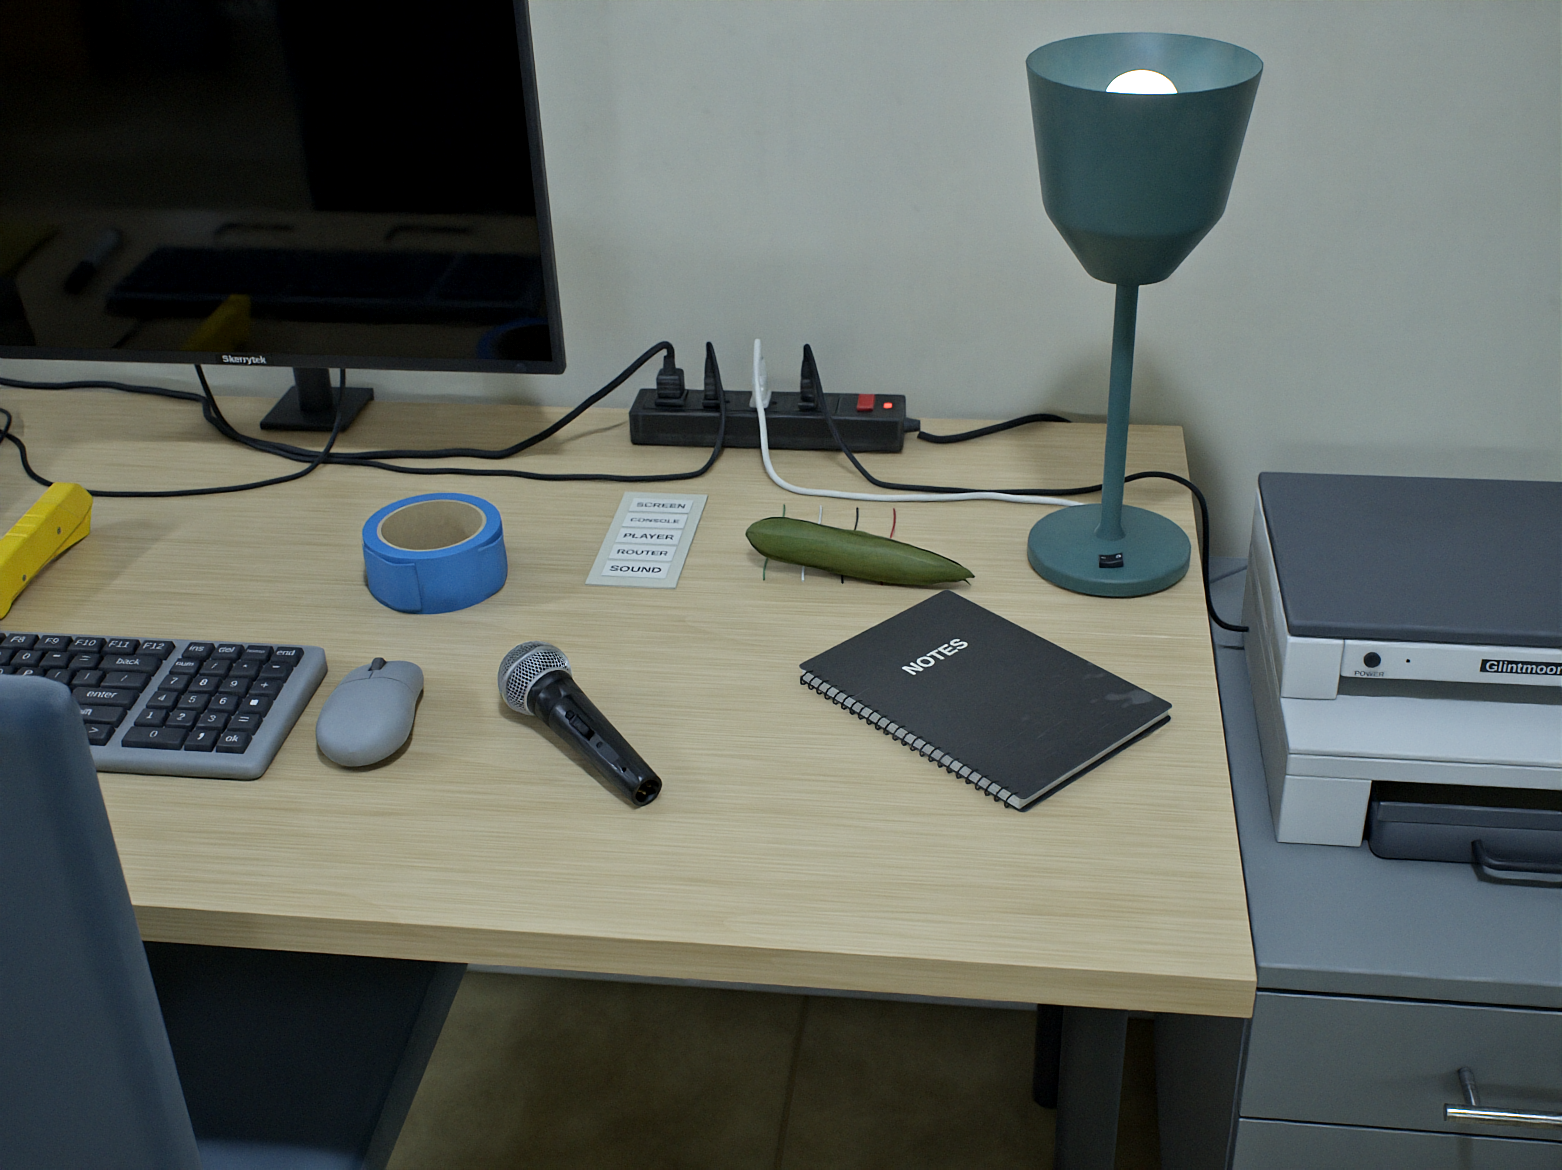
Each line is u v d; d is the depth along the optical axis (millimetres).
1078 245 1242
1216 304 1589
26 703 846
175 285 1474
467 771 1182
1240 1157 1299
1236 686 1492
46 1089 968
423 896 1076
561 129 1585
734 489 1514
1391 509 1434
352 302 1462
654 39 1535
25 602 1384
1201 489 1680
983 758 1160
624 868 1093
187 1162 1004
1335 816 1299
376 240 1430
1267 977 1213
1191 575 1374
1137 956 1015
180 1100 991
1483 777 1266
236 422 1653
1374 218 1533
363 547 1357
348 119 1379
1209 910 1047
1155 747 1185
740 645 1305
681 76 1548
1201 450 1660
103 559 1439
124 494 1528
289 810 1151
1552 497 1444
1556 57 1450
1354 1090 1253
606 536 1446
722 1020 2015
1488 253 1536
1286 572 1354
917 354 1648
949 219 1581
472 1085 1941
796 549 1371
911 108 1537
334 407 1656
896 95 1533
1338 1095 1257
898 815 1131
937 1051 1966
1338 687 1336
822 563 1371
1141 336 1612
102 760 1185
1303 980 1210
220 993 1373
